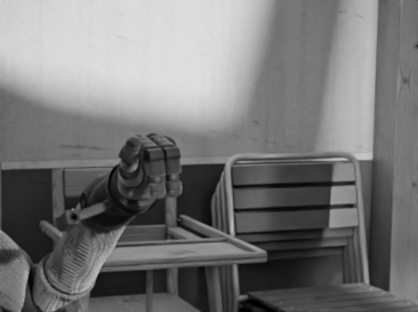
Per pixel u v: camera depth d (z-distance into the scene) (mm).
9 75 2803
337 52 3228
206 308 3127
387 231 3250
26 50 2816
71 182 2782
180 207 3055
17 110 2823
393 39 3191
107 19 2903
